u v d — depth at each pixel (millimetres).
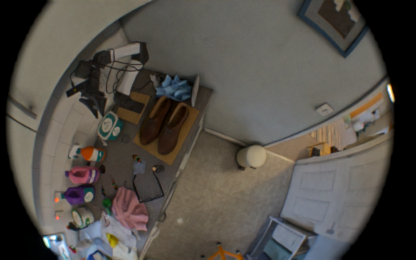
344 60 140
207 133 1566
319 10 87
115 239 354
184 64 611
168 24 388
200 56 517
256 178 1365
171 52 553
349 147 567
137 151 583
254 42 338
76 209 306
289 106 530
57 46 74
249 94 617
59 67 108
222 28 340
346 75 170
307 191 899
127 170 543
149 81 734
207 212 1214
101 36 347
